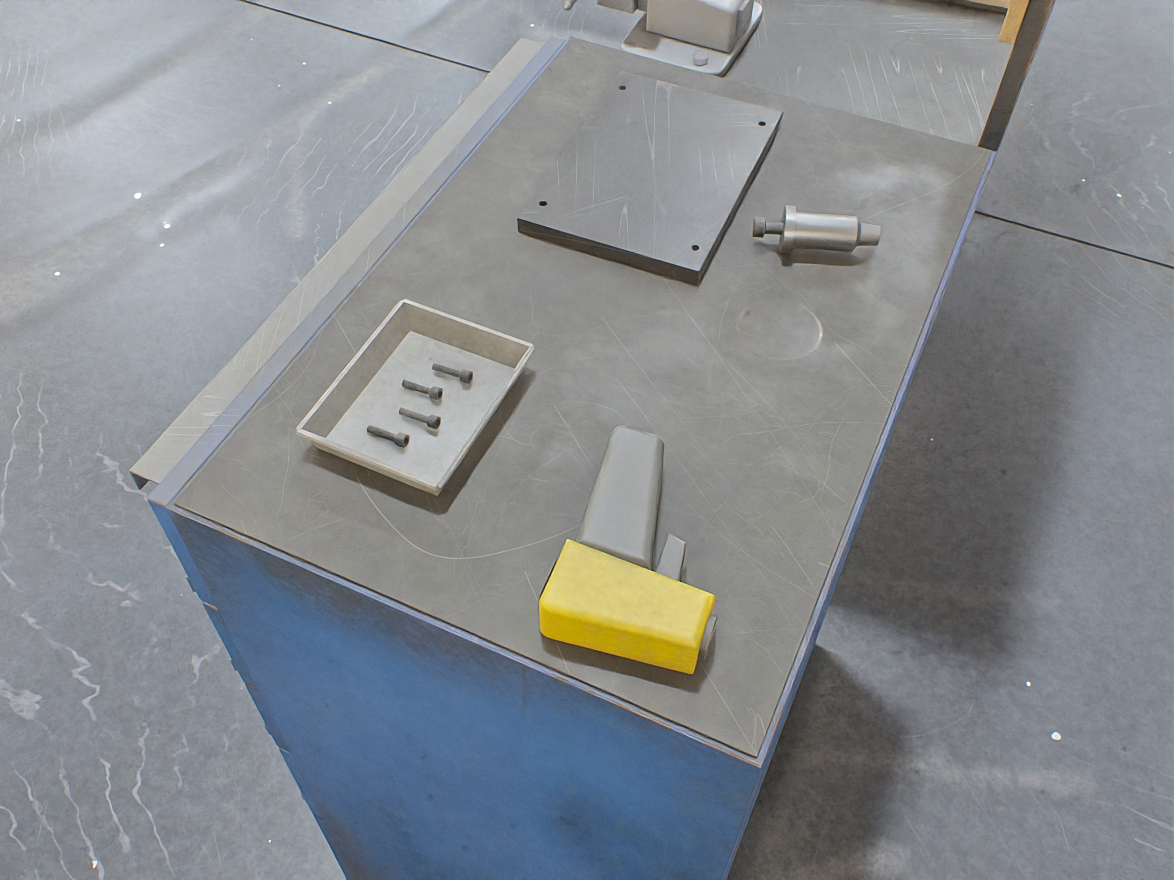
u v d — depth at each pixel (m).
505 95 1.055
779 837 1.561
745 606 0.707
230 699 1.681
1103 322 2.194
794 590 0.715
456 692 0.770
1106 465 1.975
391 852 1.210
